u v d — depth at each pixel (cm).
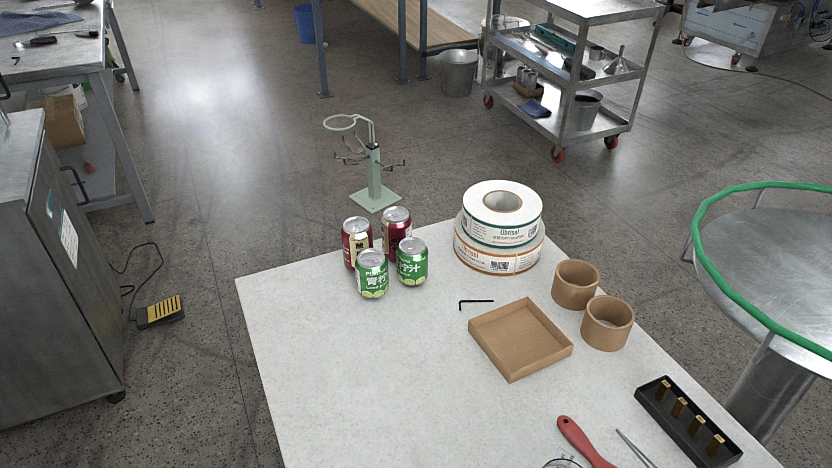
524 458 83.3
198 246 244.9
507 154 310.7
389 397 91.9
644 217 263.1
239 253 241.1
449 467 82.2
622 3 276.8
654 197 276.6
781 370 114.2
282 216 263.0
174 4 546.2
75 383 167.3
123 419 175.6
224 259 237.9
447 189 282.0
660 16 264.6
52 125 270.8
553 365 97.3
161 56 431.9
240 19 507.9
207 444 168.7
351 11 528.7
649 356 98.9
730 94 376.8
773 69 413.2
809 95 375.8
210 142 321.0
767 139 325.5
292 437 86.0
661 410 89.7
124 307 214.9
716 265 109.1
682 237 250.9
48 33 232.3
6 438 170.2
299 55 434.3
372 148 254.4
